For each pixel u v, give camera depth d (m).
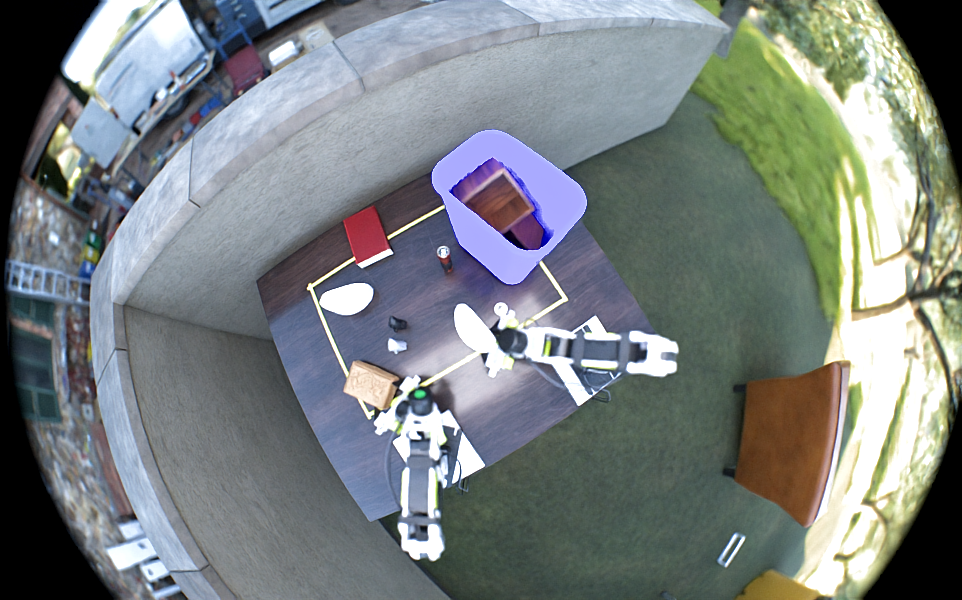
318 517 1.024
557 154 1.817
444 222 1.074
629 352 0.559
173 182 0.559
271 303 0.974
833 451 0.615
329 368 0.928
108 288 0.455
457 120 1.071
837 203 2.287
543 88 1.139
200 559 0.306
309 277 1.006
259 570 0.495
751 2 1.596
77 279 1.113
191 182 0.555
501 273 0.916
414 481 0.560
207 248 0.751
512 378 0.946
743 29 3.918
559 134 1.593
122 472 0.292
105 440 0.995
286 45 2.008
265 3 1.987
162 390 0.597
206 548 0.370
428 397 0.668
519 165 0.789
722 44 2.677
